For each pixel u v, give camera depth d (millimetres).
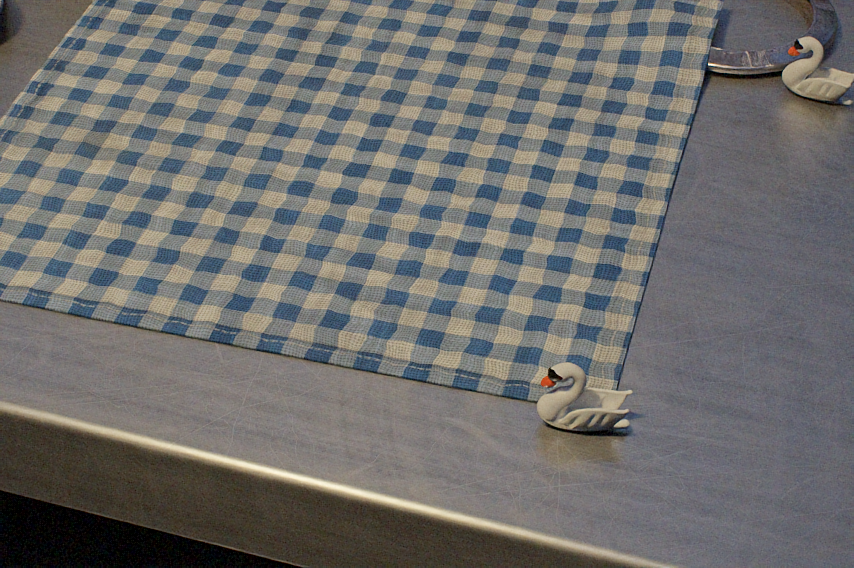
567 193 675
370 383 600
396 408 592
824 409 595
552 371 573
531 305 628
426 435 583
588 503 562
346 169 682
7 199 666
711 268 647
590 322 622
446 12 764
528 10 766
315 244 650
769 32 761
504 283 637
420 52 741
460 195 673
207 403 591
